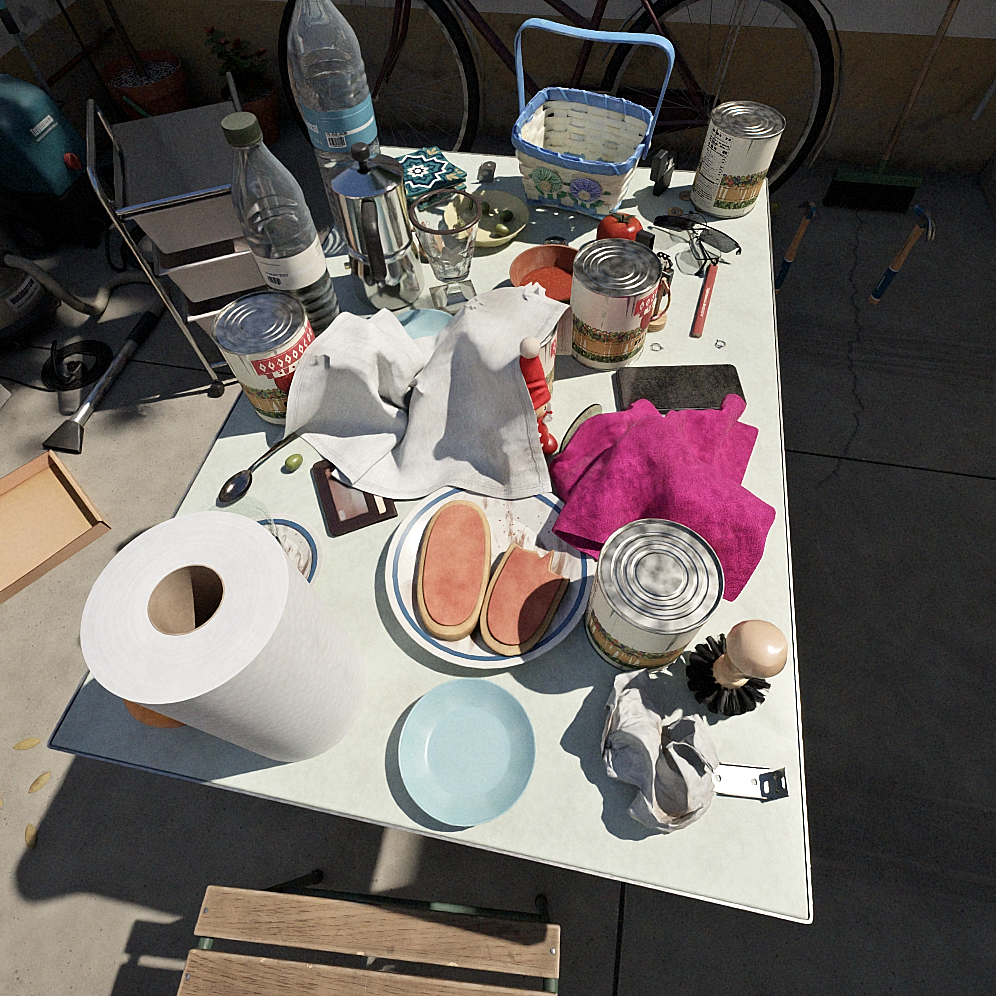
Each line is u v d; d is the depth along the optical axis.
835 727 1.225
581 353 0.752
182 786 1.201
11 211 2.113
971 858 1.101
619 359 0.744
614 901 1.082
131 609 0.362
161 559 0.379
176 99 2.309
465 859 1.122
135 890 1.111
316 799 0.512
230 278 1.518
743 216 0.917
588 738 0.532
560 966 1.036
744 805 0.501
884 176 2.011
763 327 0.792
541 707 0.547
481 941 0.695
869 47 1.955
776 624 0.581
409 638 0.584
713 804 0.502
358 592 0.611
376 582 0.616
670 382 0.734
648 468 0.584
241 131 0.547
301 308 0.664
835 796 1.160
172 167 1.357
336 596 0.609
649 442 0.587
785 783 0.491
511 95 2.291
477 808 0.496
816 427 1.625
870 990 1.008
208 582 0.398
